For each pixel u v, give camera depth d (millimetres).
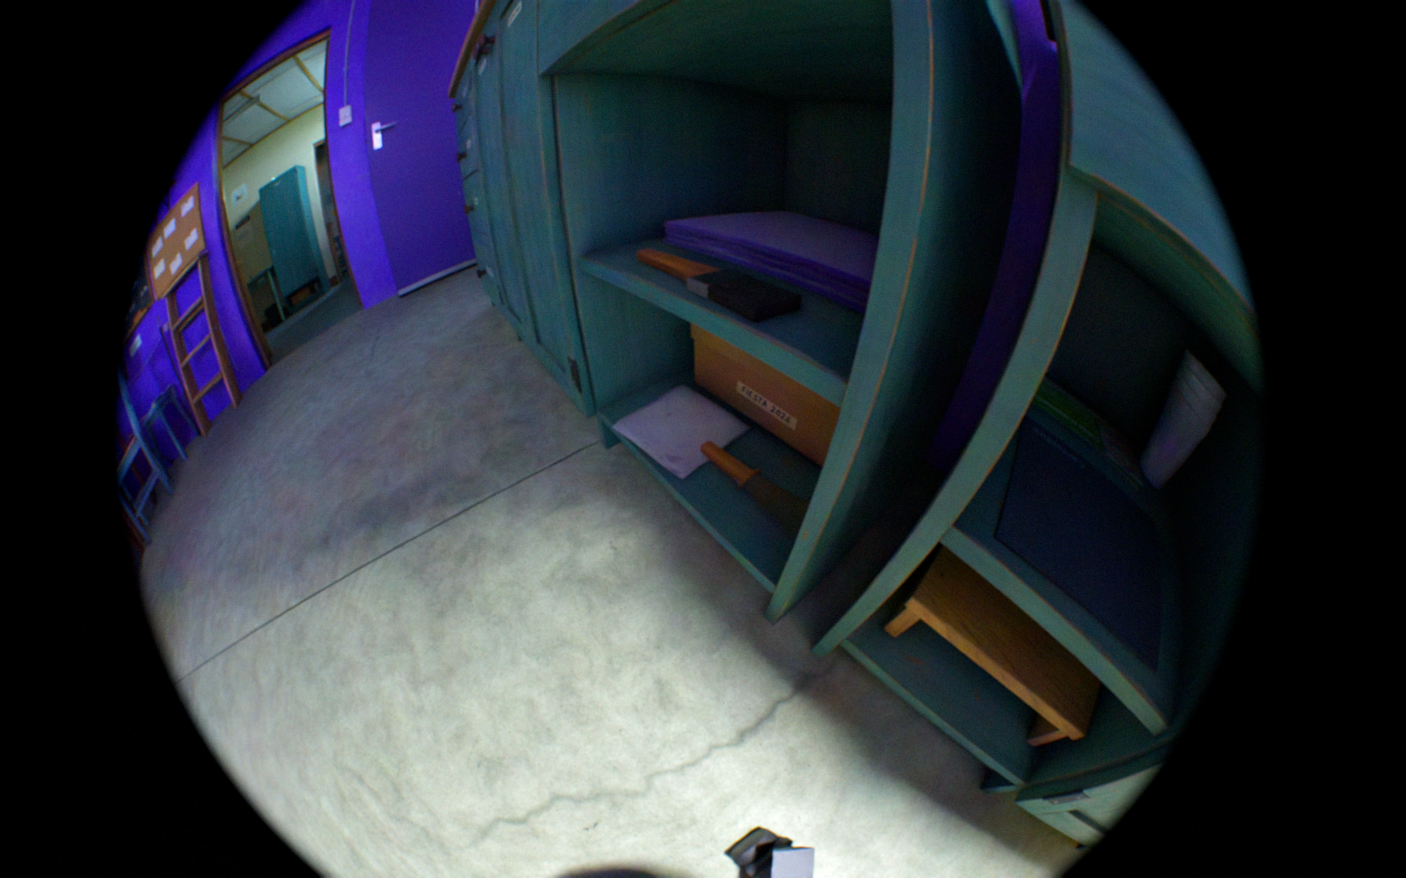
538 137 305
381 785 165
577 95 282
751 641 384
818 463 474
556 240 393
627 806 230
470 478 573
